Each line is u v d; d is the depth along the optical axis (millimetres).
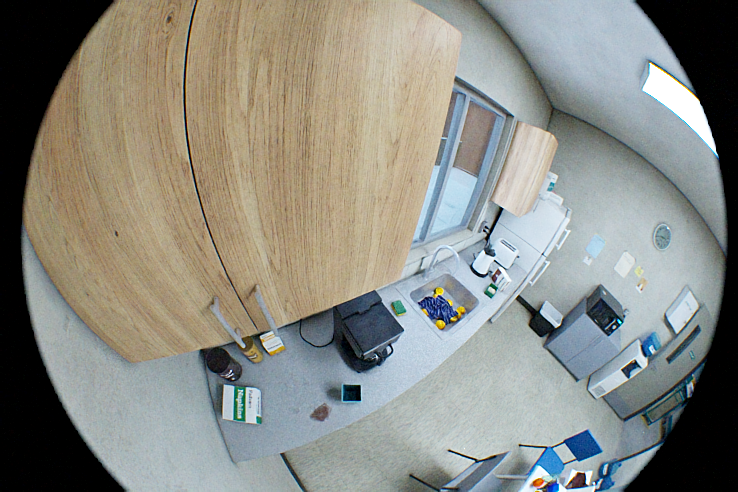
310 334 978
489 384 1520
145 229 163
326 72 207
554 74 727
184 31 65
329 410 672
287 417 600
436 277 1473
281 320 451
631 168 805
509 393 1403
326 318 1078
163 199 169
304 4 123
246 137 205
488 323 2179
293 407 647
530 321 2174
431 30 220
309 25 149
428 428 1187
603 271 1338
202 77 123
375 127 304
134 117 86
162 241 191
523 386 1442
